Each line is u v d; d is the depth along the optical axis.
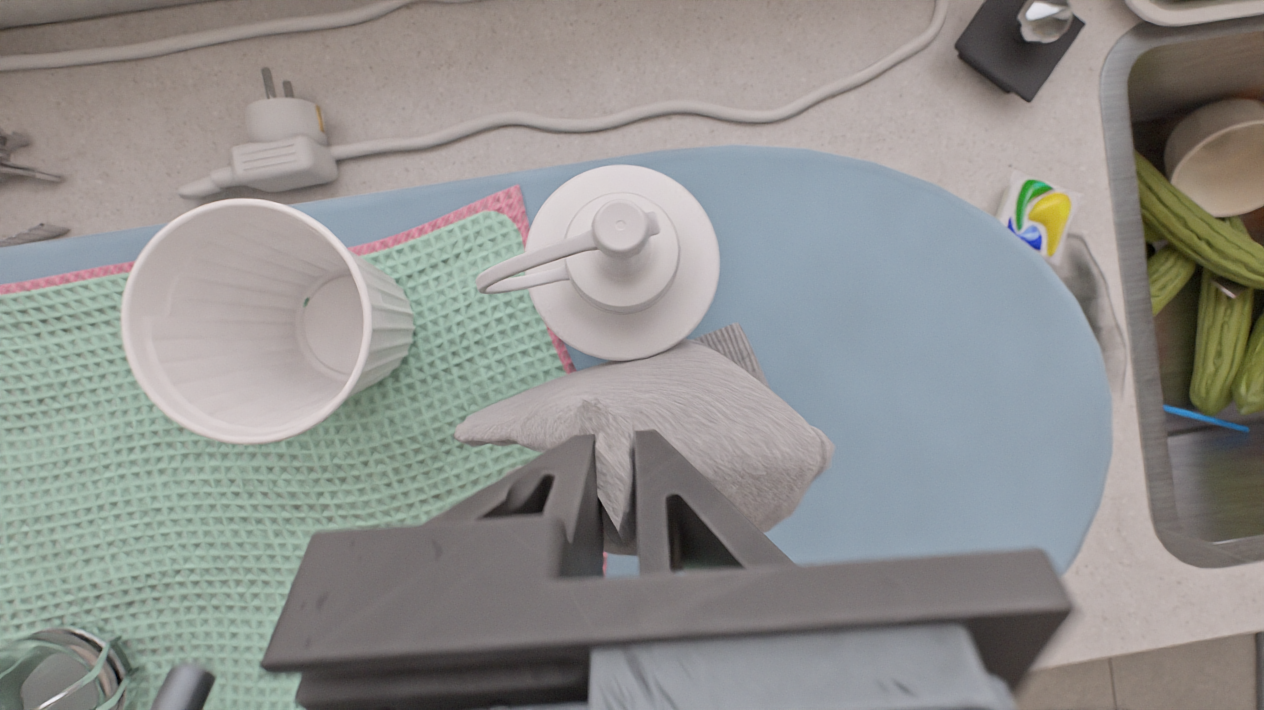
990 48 0.358
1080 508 0.315
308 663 0.070
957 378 0.310
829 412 0.309
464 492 0.303
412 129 0.369
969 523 0.313
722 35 0.373
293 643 0.070
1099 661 1.287
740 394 0.158
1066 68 0.381
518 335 0.300
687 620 0.070
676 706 0.066
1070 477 0.314
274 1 0.364
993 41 0.357
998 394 0.311
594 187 0.190
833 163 0.304
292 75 0.366
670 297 0.188
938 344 0.309
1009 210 0.369
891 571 0.072
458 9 0.367
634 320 0.188
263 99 0.366
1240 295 0.580
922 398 0.310
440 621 0.071
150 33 0.362
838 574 0.072
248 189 0.367
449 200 0.298
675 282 0.187
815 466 0.156
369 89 0.367
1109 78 0.380
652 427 0.134
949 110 0.380
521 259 0.129
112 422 0.296
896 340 0.308
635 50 0.372
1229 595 0.398
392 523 0.302
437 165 0.370
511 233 0.298
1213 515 0.434
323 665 0.070
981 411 0.311
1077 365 0.312
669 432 0.136
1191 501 0.462
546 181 0.299
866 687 0.066
